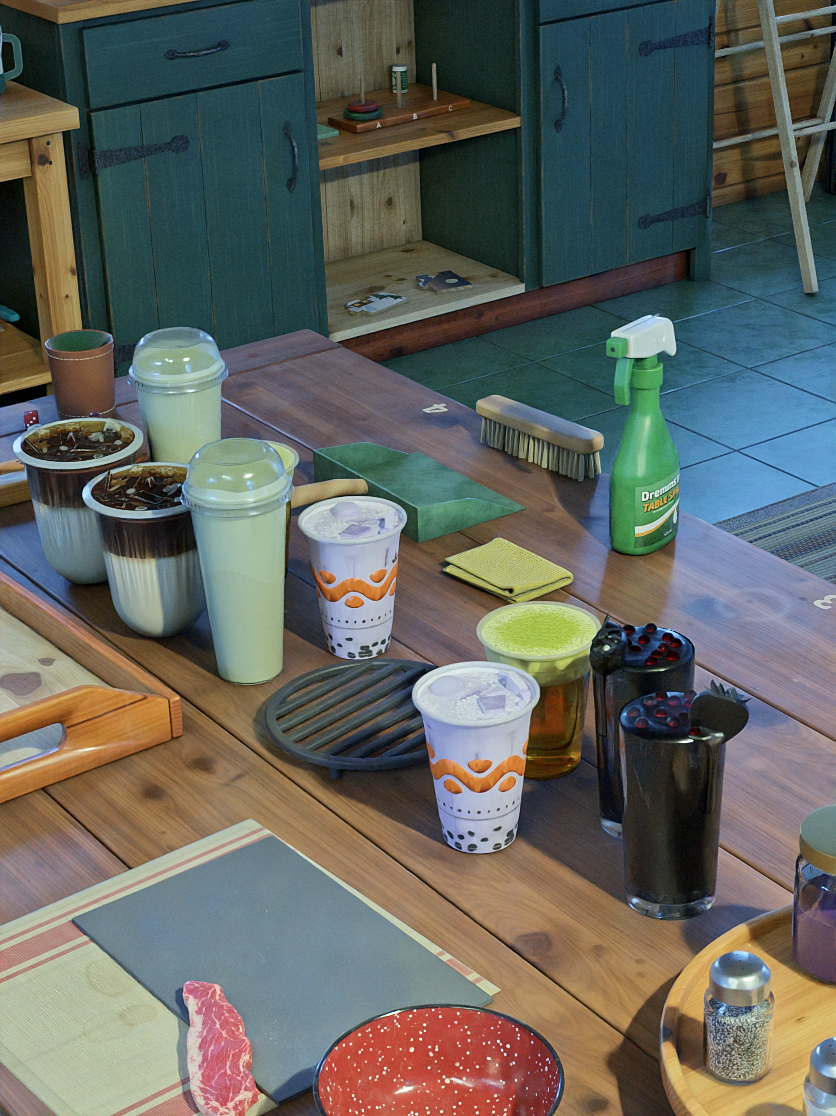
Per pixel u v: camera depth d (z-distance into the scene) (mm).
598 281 5160
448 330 4963
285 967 1607
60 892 1710
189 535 2017
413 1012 1460
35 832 1788
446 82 5056
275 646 1986
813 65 5853
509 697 1711
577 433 2359
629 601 2112
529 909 1668
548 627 1807
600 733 1715
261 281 4580
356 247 5211
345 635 2014
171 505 2003
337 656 2035
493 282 5008
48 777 1846
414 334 4914
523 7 4747
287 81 4460
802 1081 1414
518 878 1705
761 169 5862
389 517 1990
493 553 2189
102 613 2130
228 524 1912
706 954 1522
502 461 2421
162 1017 1566
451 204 5169
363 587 1986
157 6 4238
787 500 4151
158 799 1826
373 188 5184
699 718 1585
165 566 2019
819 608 2085
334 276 5086
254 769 1863
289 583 2173
